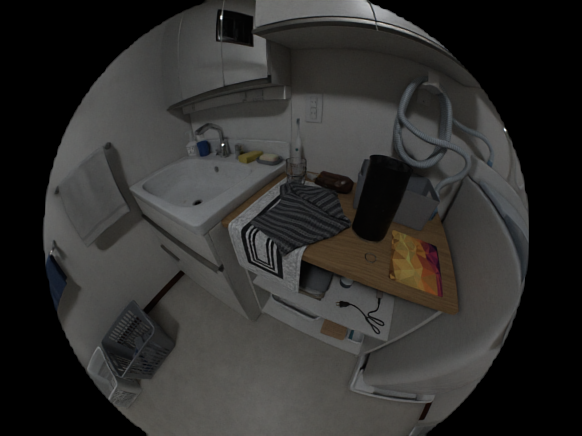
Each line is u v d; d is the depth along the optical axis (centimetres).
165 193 82.9
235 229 46.0
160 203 51.0
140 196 58.5
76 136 24.1
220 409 57.5
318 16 17.1
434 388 29.6
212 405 58.6
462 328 20.4
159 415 41.6
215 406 58.5
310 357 83.1
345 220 44.5
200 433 41.2
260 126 70.5
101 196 49.7
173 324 94.0
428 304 27.8
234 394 65.8
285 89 50.6
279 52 38.1
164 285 109.6
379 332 55.1
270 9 17.4
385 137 49.5
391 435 33.9
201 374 72.3
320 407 60.4
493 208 20.1
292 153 73.0
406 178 28.1
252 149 78.7
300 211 46.8
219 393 65.1
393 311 61.0
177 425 40.6
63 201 27.2
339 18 15.1
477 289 20.5
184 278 123.0
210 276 70.5
